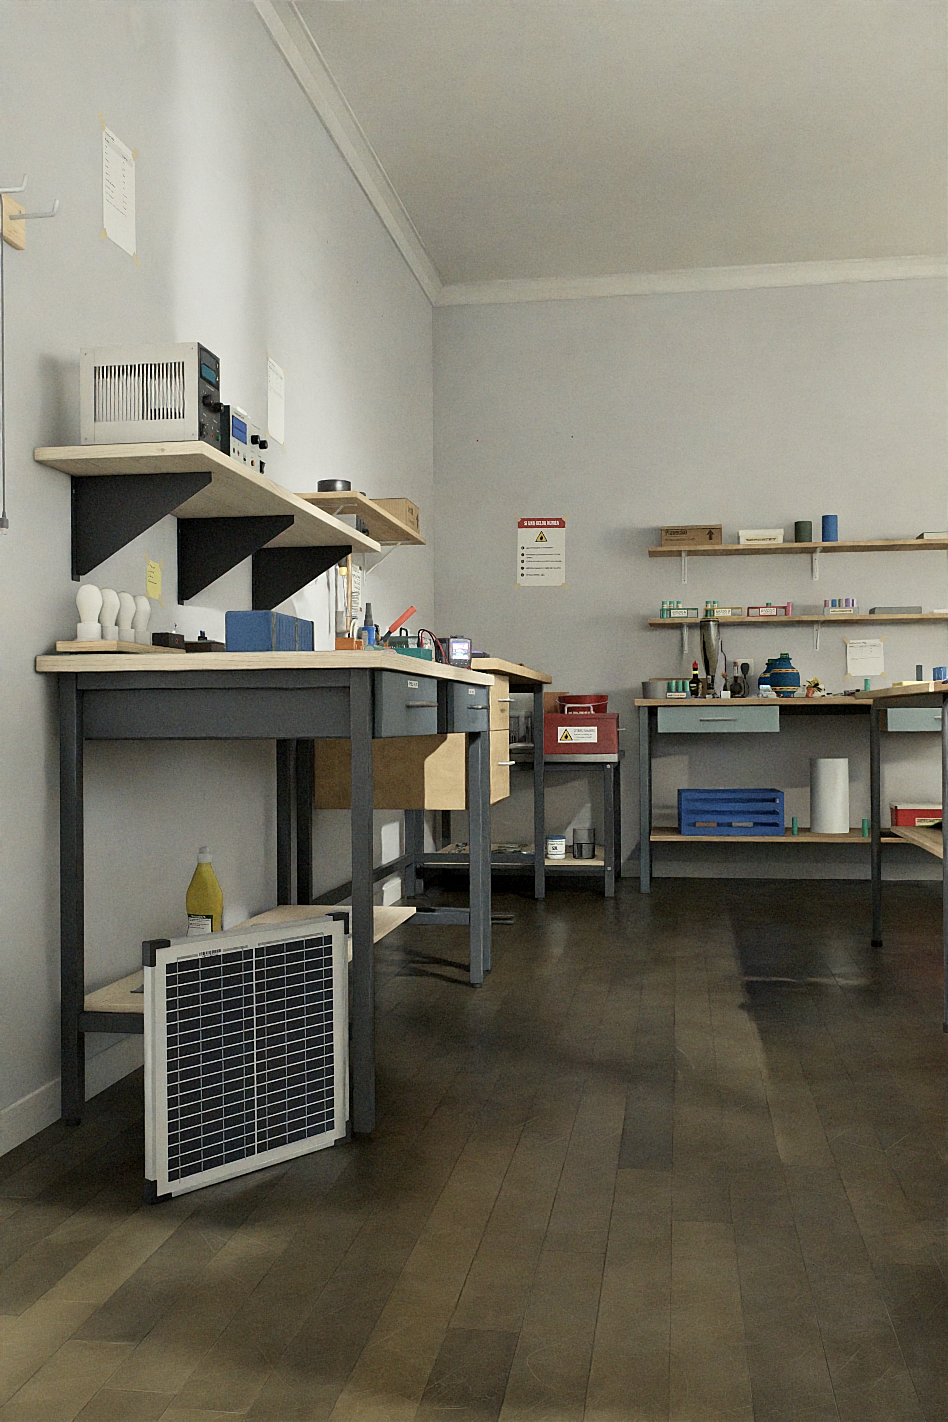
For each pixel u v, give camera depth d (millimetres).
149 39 2706
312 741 3864
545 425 5732
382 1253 1680
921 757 5475
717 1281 1589
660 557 5650
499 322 5767
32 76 2211
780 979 3415
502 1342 1437
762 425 5586
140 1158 2052
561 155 4434
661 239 5219
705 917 4484
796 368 5565
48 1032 2239
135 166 2630
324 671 2154
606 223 5047
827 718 5536
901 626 5491
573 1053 2676
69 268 2340
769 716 5002
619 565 5678
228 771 3143
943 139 4332
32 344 2203
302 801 3591
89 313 2418
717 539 5433
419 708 2469
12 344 2137
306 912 3274
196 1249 1697
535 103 4058
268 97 3496
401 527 4180
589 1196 1875
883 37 3679
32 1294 1567
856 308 5527
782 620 5348
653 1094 2380
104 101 2490
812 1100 2336
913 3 3504
